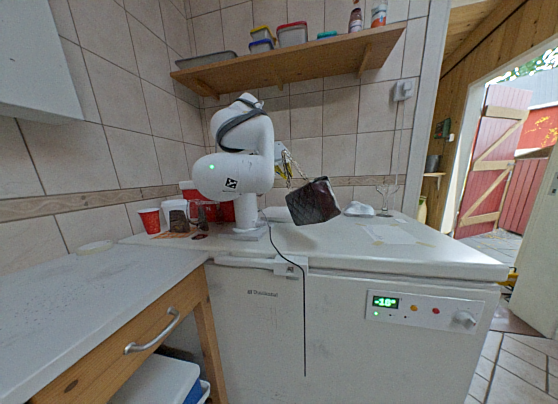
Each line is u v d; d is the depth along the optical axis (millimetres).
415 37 843
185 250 555
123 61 719
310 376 626
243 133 361
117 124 701
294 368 634
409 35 846
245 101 472
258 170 334
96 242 616
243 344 663
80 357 254
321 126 1037
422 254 465
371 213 822
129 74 743
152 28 841
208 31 1042
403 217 822
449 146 2316
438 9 793
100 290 370
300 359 616
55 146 537
